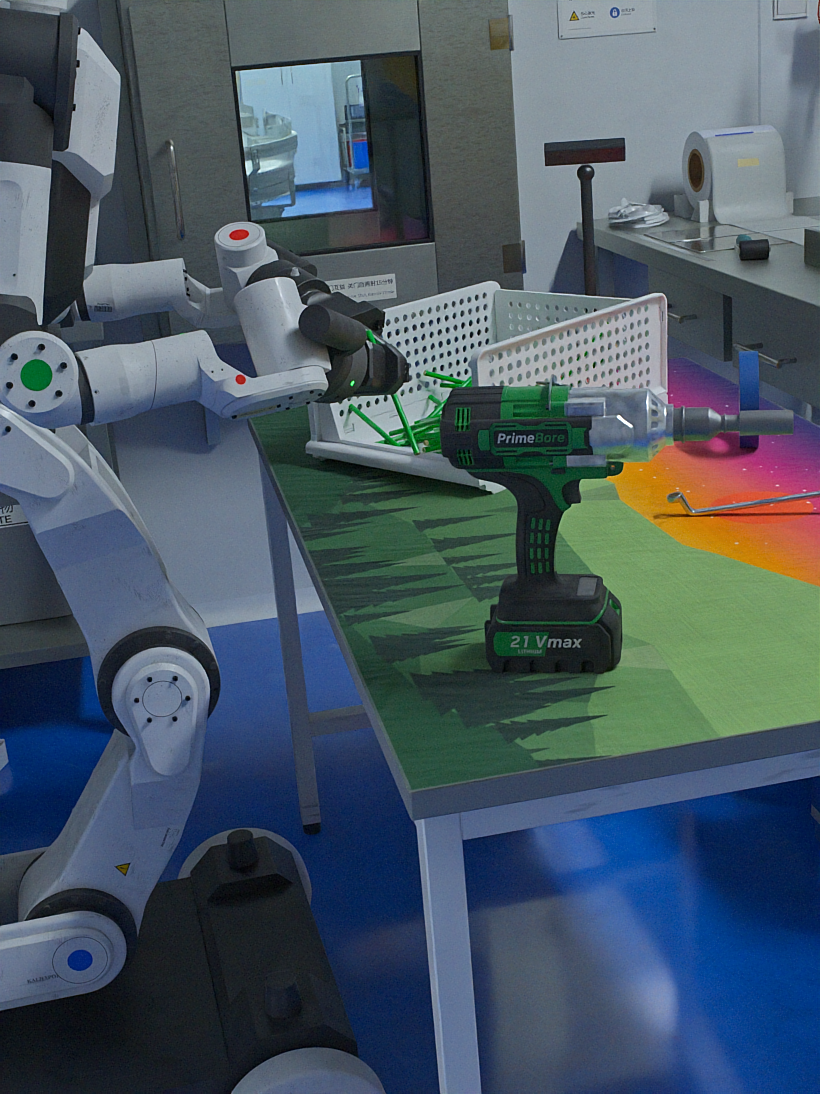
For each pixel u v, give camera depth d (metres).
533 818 1.162
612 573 1.522
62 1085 1.698
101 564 1.647
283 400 1.448
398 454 1.892
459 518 1.730
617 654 1.294
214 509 3.410
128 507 1.730
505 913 2.257
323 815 2.586
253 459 3.391
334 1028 1.711
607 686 1.269
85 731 2.982
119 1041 1.767
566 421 1.223
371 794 2.644
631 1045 1.943
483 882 2.344
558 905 2.266
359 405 2.289
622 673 1.291
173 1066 1.716
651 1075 1.884
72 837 1.784
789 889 2.254
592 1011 2.017
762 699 1.221
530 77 3.243
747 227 3.024
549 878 2.339
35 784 2.780
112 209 3.151
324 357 1.477
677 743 1.160
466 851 2.436
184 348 1.406
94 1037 1.778
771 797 2.520
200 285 1.933
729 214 3.154
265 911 1.971
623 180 3.360
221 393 1.413
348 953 2.191
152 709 1.666
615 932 2.187
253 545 3.457
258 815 2.604
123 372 1.376
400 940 2.212
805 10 3.317
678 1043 1.938
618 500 1.746
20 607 2.958
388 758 1.210
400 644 1.391
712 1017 1.983
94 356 1.376
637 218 3.171
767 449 1.895
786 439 1.931
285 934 1.917
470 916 2.257
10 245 1.300
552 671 1.301
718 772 1.184
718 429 1.228
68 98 1.292
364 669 1.343
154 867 1.781
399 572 1.575
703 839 2.411
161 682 1.658
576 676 1.293
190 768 1.710
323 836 2.518
